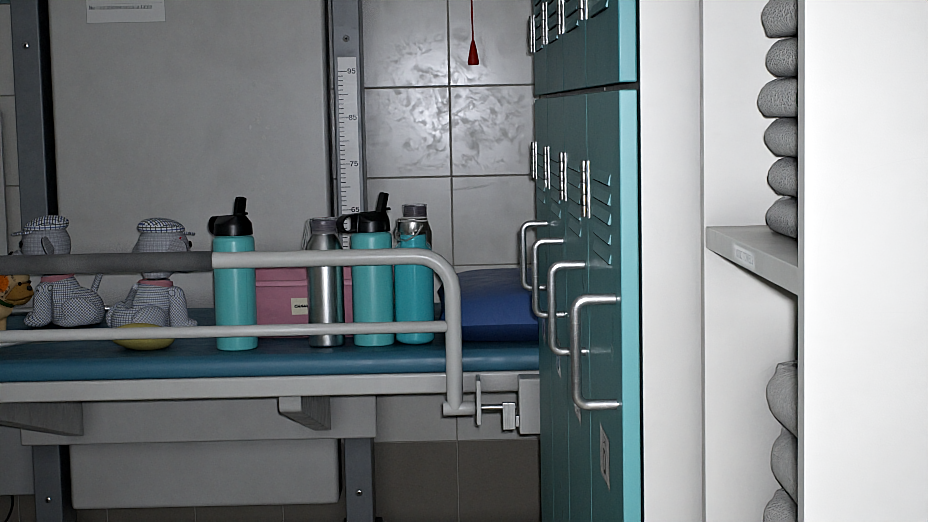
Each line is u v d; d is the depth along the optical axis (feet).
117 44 10.701
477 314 8.713
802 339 3.051
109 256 8.230
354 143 10.736
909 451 3.059
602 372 4.856
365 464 10.967
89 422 10.801
